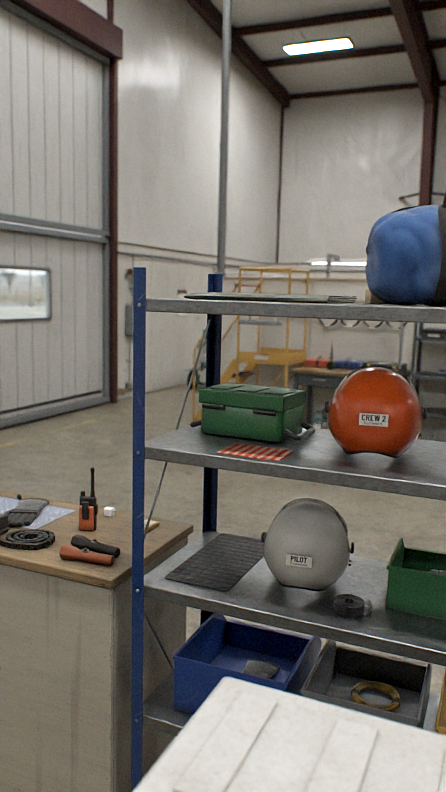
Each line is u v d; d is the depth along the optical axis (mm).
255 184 15378
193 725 964
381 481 1583
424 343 7486
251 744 922
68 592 2002
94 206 9712
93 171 9618
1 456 6962
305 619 1719
